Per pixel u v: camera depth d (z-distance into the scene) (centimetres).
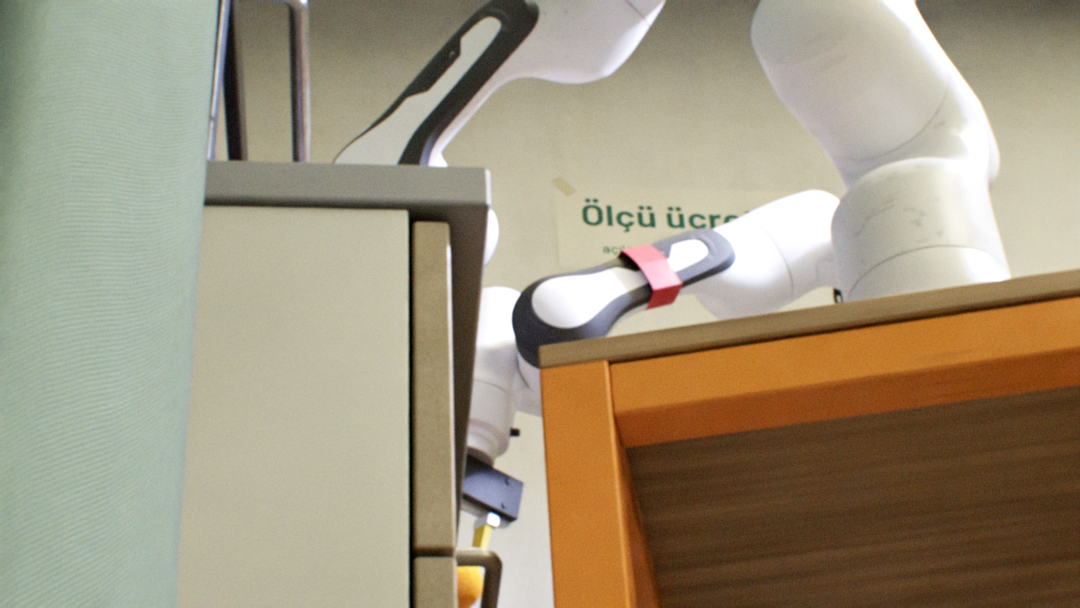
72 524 29.0
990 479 106.6
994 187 284.6
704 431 95.1
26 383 28.4
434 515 74.9
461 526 235.6
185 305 38.9
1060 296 93.2
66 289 30.7
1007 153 289.9
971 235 115.1
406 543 73.6
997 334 92.3
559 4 154.5
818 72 121.5
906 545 112.1
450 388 79.3
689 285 184.9
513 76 153.3
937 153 125.6
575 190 276.3
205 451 75.7
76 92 33.0
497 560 92.3
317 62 290.0
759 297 190.9
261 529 73.5
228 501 74.2
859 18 120.0
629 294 181.4
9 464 27.3
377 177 86.2
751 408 93.6
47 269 30.1
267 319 80.5
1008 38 308.3
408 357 82.8
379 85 287.8
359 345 80.0
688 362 94.7
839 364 92.9
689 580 114.2
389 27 296.9
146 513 33.5
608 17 155.6
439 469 76.4
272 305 81.1
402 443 76.8
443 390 79.1
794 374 93.0
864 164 128.6
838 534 110.7
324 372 78.9
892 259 114.5
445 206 85.6
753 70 297.6
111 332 32.7
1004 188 284.7
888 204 117.1
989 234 116.5
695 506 107.4
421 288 82.8
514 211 272.6
